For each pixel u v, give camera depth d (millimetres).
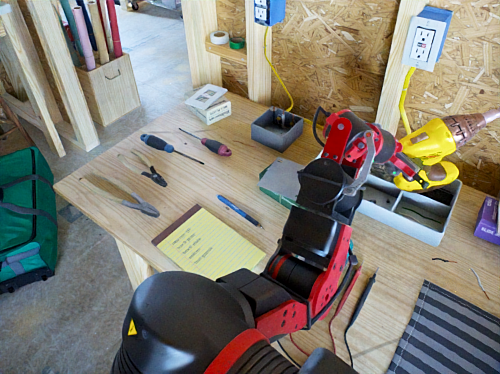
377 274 752
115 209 893
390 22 937
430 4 865
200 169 988
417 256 781
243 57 1188
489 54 844
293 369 314
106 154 1044
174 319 322
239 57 1199
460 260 772
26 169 1928
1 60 2532
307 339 661
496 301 708
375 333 667
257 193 919
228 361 301
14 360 1467
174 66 3188
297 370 318
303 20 1079
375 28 967
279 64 1208
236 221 857
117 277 1710
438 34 795
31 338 1520
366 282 740
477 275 743
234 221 857
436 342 654
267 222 853
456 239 810
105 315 1579
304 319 483
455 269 757
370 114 1099
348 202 552
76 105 2198
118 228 851
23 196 1788
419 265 765
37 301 1634
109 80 2463
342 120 556
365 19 971
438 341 655
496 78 859
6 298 1650
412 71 919
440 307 698
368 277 748
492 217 786
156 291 347
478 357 638
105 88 2459
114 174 983
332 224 512
